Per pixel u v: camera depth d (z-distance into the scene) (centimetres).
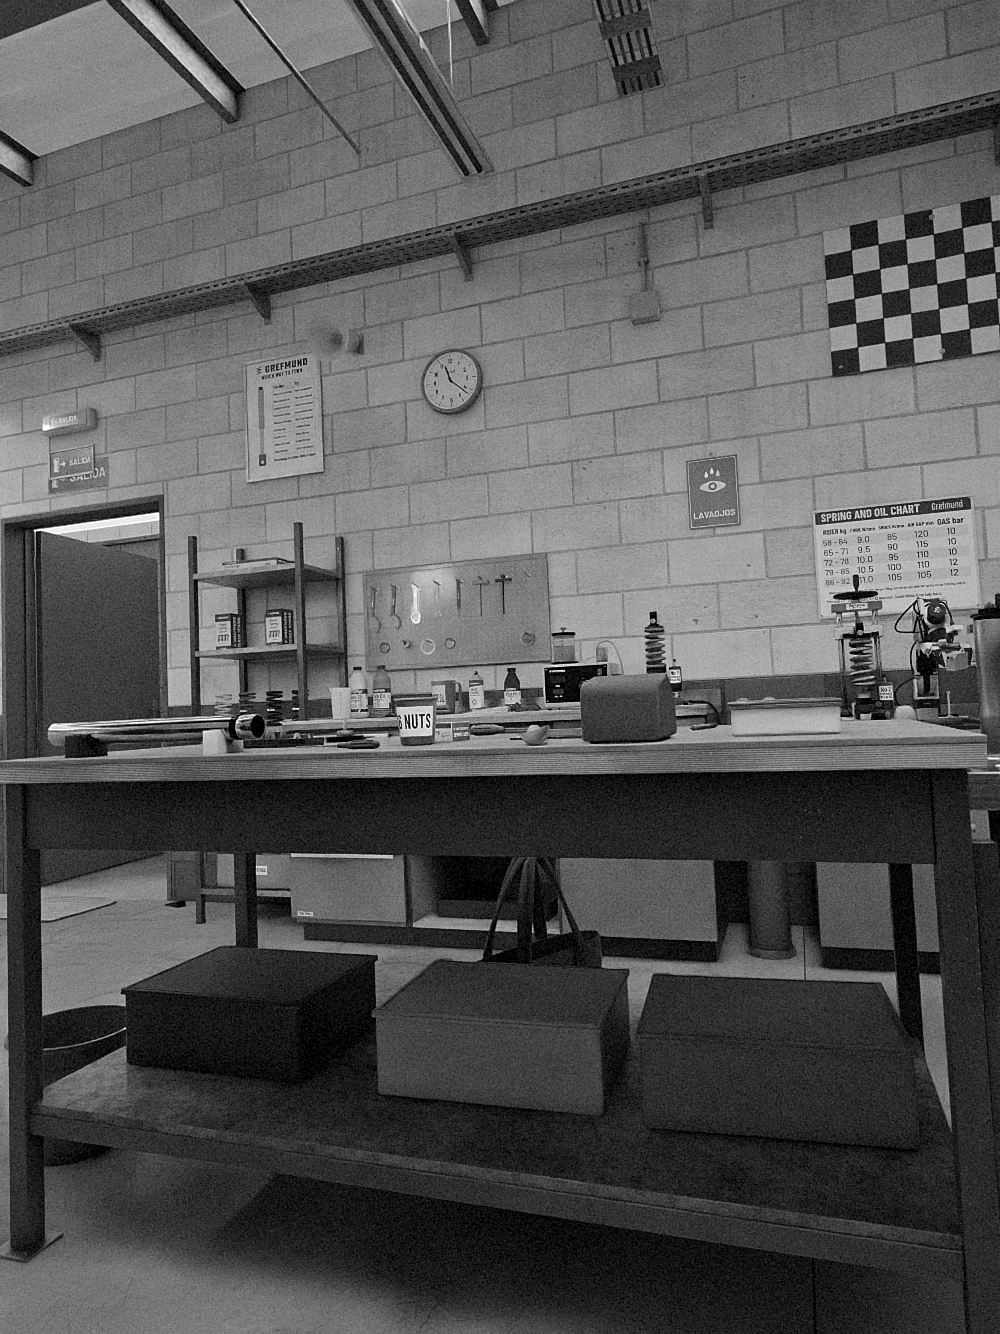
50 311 480.6
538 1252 142.8
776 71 355.4
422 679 397.1
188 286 449.9
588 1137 130.3
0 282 494.0
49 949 351.6
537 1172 121.1
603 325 375.3
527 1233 148.1
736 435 354.9
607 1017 142.3
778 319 351.1
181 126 455.5
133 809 145.4
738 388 355.3
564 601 376.2
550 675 345.2
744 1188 115.0
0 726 480.8
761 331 353.2
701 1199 113.0
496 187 394.6
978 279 326.6
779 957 296.4
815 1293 130.7
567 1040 138.4
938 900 105.4
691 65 367.1
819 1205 110.4
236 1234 151.4
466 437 394.7
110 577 560.0
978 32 330.9
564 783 121.0
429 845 127.4
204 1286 137.8
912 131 324.0
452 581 391.9
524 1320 127.1
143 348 458.1
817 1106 125.8
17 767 150.5
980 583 323.3
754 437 352.8
